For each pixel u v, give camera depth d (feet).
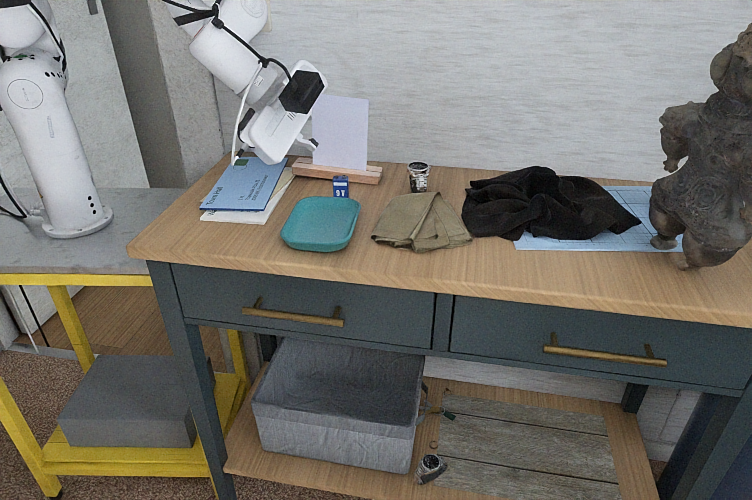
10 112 2.813
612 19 2.853
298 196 3.074
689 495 2.919
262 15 2.849
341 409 4.119
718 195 2.164
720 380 2.446
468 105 3.251
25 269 2.968
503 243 2.632
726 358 2.374
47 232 3.216
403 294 2.527
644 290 2.303
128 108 7.160
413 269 2.442
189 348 3.041
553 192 2.876
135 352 5.693
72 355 5.638
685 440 3.697
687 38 2.834
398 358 4.101
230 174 3.242
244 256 2.537
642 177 3.287
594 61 2.982
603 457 3.768
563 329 2.459
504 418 4.060
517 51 3.031
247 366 4.761
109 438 4.037
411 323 2.616
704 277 2.384
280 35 3.238
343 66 3.267
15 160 5.456
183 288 2.786
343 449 3.613
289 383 4.303
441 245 2.569
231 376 4.727
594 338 2.453
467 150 3.409
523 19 2.935
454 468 3.696
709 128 2.121
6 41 2.665
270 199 3.004
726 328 2.290
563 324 2.443
